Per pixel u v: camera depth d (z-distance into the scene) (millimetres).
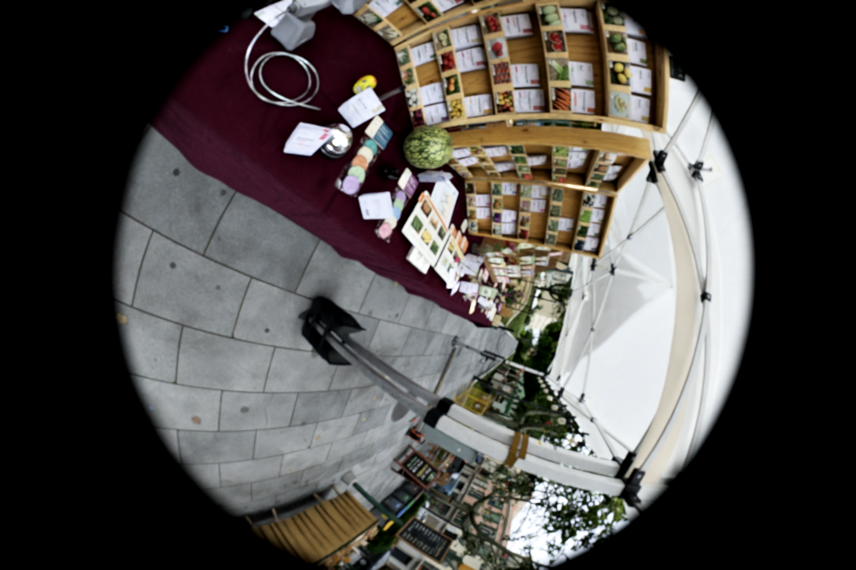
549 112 404
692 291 344
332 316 1002
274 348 959
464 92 490
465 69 413
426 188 783
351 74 359
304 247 1052
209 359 588
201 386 519
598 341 2090
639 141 310
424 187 770
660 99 167
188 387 446
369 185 549
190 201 445
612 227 2290
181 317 464
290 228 947
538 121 1758
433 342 2891
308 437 1196
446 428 553
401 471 2753
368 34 323
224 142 213
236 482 508
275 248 895
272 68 203
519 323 14564
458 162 830
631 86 202
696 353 248
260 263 834
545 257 1557
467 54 374
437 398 697
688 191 424
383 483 2698
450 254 1039
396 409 2420
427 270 934
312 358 1218
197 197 471
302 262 1060
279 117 275
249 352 810
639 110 232
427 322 2581
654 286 1459
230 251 677
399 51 416
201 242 536
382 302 1768
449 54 373
